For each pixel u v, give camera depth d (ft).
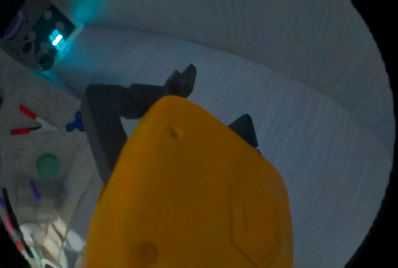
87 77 1.976
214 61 1.449
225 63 1.411
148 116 0.178
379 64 0.345
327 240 0.742
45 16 1.919
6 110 0.693
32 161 1.063
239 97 1.281
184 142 0.166
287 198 0.276
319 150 0.982
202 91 1.390
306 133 1.048
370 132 0.825
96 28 2.435
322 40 0.691
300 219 0.888
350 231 0.659
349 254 0.505
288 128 1.101
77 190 1.398
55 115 1.146
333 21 0.508
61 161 1.373
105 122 0.195
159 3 1.238
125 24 1.919
